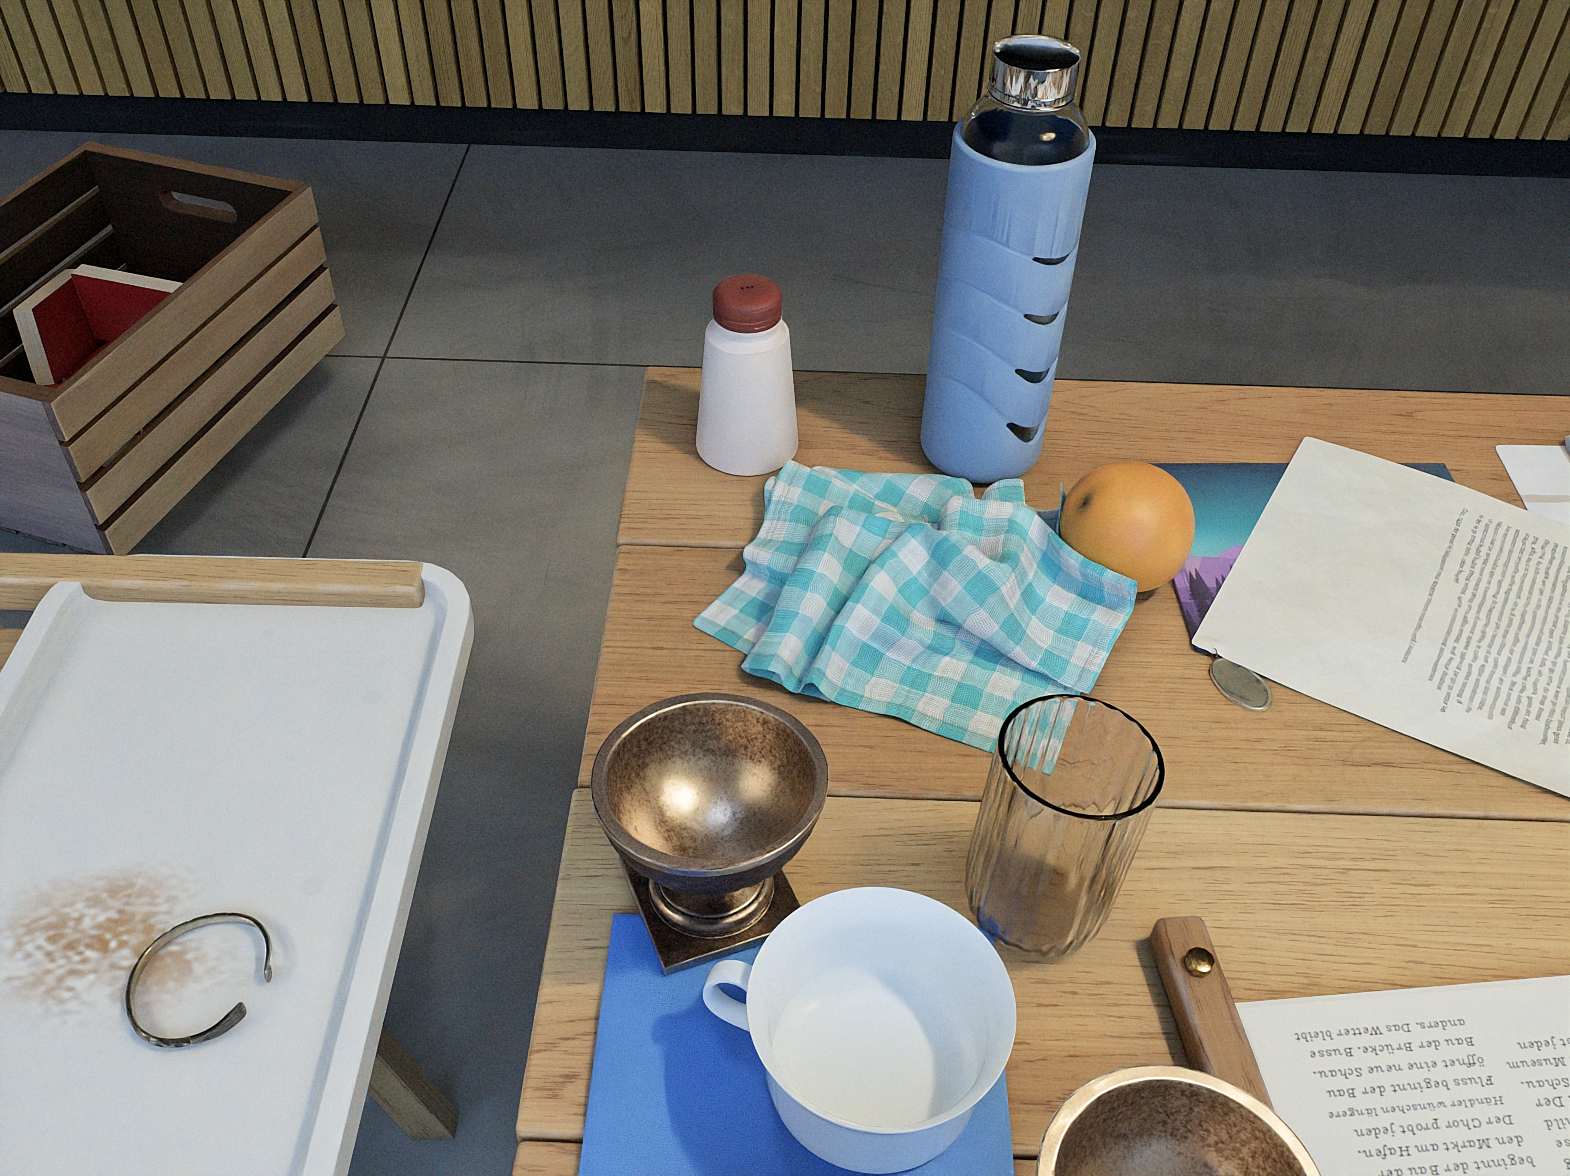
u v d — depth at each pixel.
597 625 1.779
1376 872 0.635
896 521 0.755
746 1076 0.556
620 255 2.413
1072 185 0.694
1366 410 0.884
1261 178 2.651
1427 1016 0.571
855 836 0.644
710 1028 0.570
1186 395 0.892
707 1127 0.541
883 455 0.843
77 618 0.759
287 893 0.639
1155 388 0.896
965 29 2.448
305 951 0.618
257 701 0.721
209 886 0.641
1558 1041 0.566
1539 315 2.331
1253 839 0.646
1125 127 2.627
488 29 2.473
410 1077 1.207
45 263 2.005
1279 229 2.517
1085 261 2.427
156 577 0.763
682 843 0.587
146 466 1.781
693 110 2.587
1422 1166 0.526
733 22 2.451
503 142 2.685
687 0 2.427
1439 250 2.475
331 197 2.537
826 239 2.463
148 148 2.656
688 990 0.582
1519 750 0.687
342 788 0.682
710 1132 0.539
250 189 1.972
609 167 2.635
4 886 0.639
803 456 0.841
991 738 0.686
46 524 1.765
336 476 1.979
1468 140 2.625
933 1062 0.555
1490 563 0.778
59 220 2.012
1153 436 0.861
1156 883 0.628
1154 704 0.705
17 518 1.777
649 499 0.810
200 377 2.038
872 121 2.633
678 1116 0.544
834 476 0.812
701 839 0.591
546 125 2.658
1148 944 0.606
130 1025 0.591
